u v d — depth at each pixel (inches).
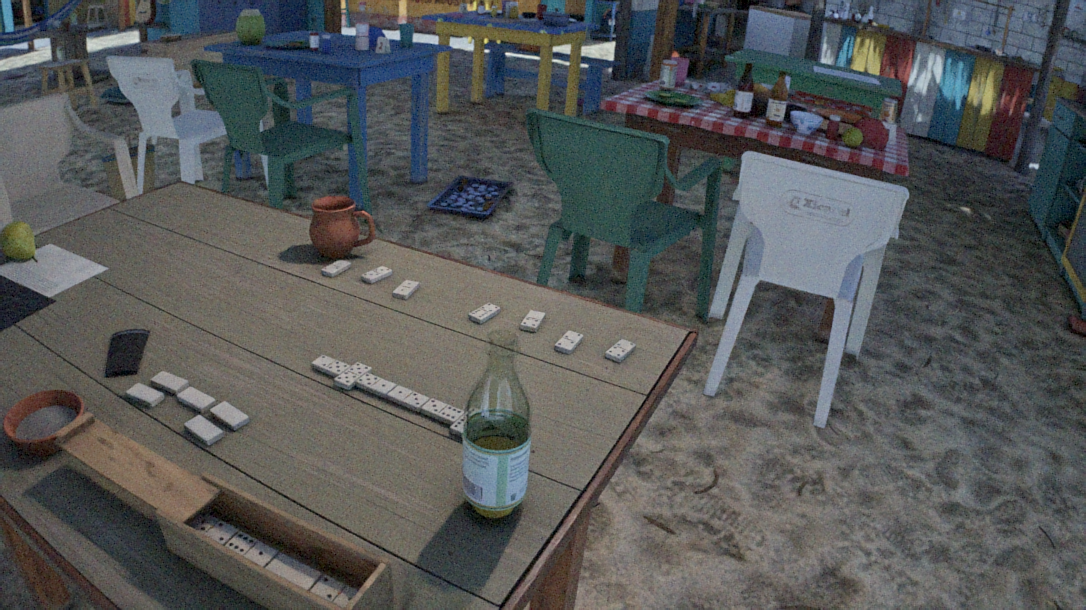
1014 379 95.28
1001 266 137.67
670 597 59.05
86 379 32.03
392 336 38.28
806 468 75.63
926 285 124.05
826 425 83.11
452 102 225.19
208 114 131.99
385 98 226.55
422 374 35.29
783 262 78.02
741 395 88.27
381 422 31.59
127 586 21.66
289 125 125.60
